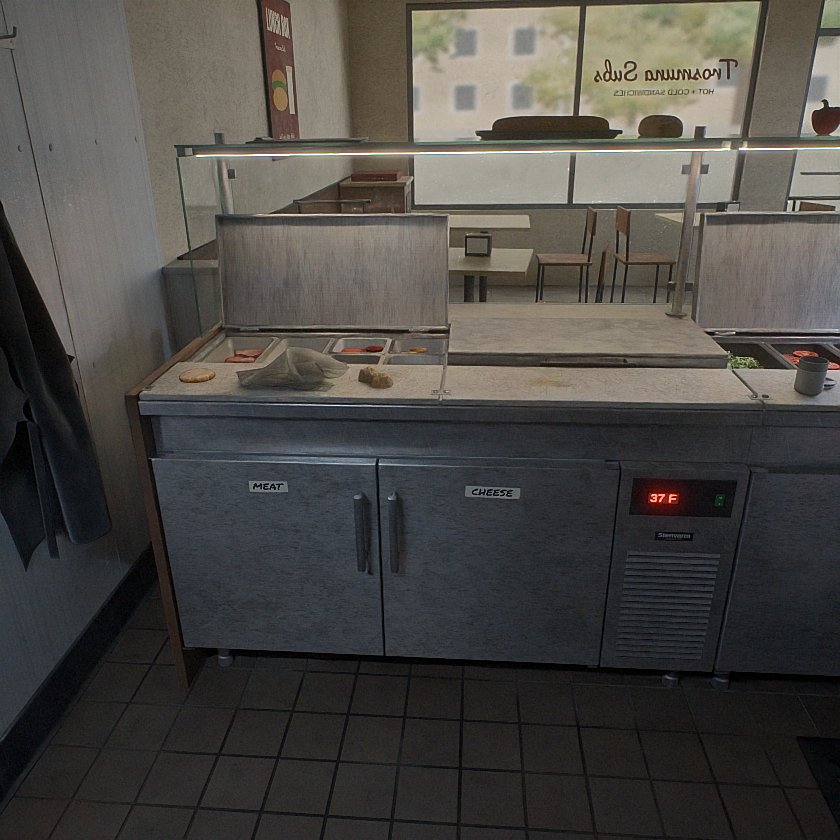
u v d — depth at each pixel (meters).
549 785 1.760
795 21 5.878
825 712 1.960
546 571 1.824
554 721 1.945
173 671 2.143
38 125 1.851
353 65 6.275
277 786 1.769
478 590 1.864
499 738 1.895
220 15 3.134
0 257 1.585
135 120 2.375
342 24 5.915
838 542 1.724
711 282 2.150
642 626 1.868
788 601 1.801
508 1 6.031
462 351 1.874
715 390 1.682
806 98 6.136
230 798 1.739
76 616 2.074
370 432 1.758
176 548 1.890
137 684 2.096
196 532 1.864
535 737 1.896
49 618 1.940
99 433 2.182
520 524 1.776
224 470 1.784
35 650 1.880
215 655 2.204
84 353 2.090
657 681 2.076
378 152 1.899
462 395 1.676
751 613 1.824
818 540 1.726
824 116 1.895
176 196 2.710
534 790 1.748
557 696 2.028
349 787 1.763
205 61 2.972
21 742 1.809
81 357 2.074
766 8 5.901
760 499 1.696
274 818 1.688
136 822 1.684
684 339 1.939
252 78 3.592
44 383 1.739
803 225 2.092
